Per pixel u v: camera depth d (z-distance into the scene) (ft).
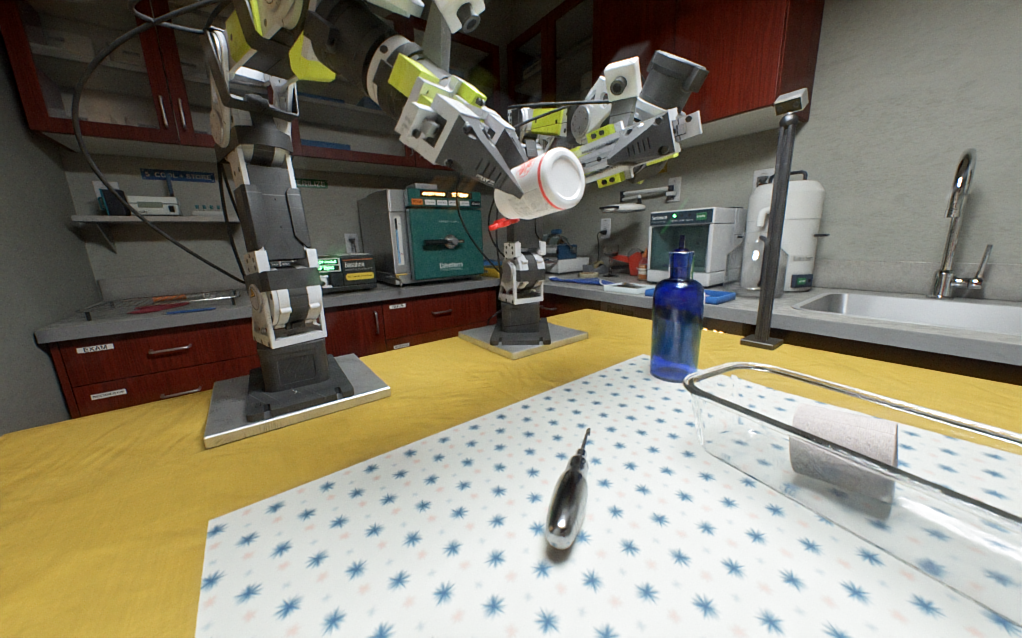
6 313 2.943
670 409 1.549
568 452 1.264
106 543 0.937
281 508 1.038
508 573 0.815
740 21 3.629
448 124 0.789
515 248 2.389
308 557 0.873
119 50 4.525
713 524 0.933
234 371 4.236
